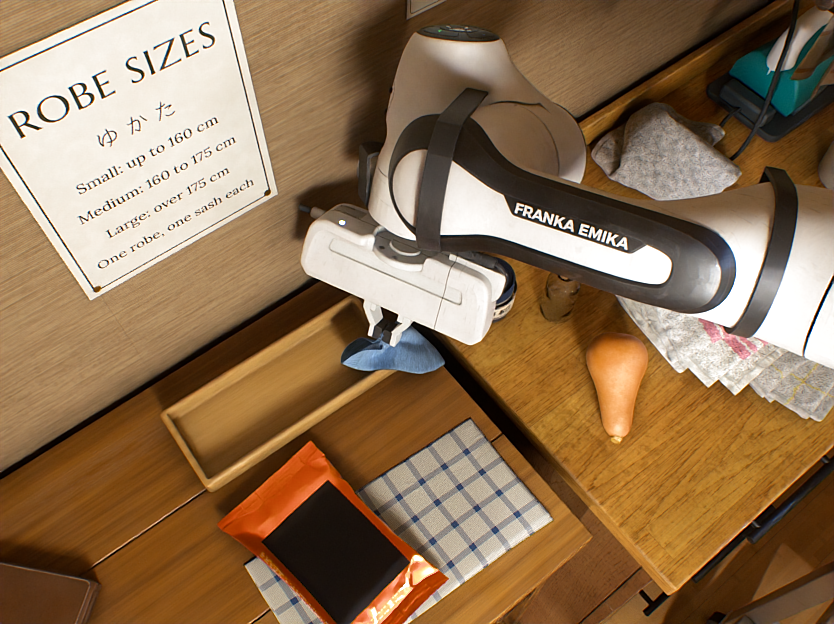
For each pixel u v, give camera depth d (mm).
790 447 887
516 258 560
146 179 659
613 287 529
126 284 739
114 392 849
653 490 862
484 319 754
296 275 913
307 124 740
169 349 857
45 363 745
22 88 531
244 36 620
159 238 720
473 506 799
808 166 1090
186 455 802
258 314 921
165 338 838
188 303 820
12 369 722
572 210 521
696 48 1164
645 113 1055
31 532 785
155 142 637
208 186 712
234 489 808
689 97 1154
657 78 1110
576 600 1140
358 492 806
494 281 745
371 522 764
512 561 774
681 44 1123
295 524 763
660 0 996
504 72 633
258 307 910
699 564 823
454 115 565
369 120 795
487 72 632
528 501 801
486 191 547
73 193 621
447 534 785
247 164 724
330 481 786
